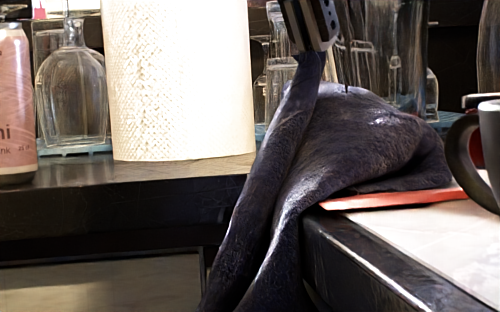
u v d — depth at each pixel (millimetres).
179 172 1036
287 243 703
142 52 1168
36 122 1581
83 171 1106
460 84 1644
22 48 1013
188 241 1031
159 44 1161
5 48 1001
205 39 1162
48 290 1010
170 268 1021
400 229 609
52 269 1009
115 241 1024
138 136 1181
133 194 982
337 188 723
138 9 1165
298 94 784
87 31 1557
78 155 1318
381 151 752
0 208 971
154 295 1021
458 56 1641
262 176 760
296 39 790
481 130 469
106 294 1016
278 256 703
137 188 983
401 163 769
